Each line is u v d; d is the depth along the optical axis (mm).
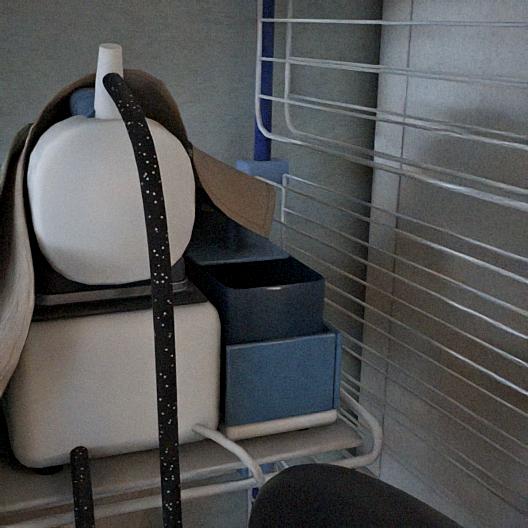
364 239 1184
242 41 1040
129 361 573
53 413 562
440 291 1016
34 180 524
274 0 980
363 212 1172
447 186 687
